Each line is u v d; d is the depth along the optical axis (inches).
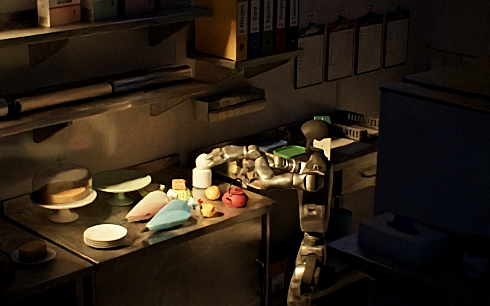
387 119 109.34
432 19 233.52
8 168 163.48
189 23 170.41
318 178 158.34
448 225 106.18
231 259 170.96
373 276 104.54
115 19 160.79
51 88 164.98
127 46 175.43
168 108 178.31
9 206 164.21
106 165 178.23
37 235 157.06
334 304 211.96
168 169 187.74
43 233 156.37
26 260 144.76
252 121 203.20
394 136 109.10
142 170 183.43
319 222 163.07
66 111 156.05
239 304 175.23
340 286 204.77
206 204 164.43
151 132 184.13
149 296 157.61
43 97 156.46
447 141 104.06
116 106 161.59
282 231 218.33
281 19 183.54
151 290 157.63
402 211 110.43
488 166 100.99
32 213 164.67
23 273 141.87
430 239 100.86
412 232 102.55
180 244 159.93
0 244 151.91
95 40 170.15
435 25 233.24
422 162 107.01
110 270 150.41
